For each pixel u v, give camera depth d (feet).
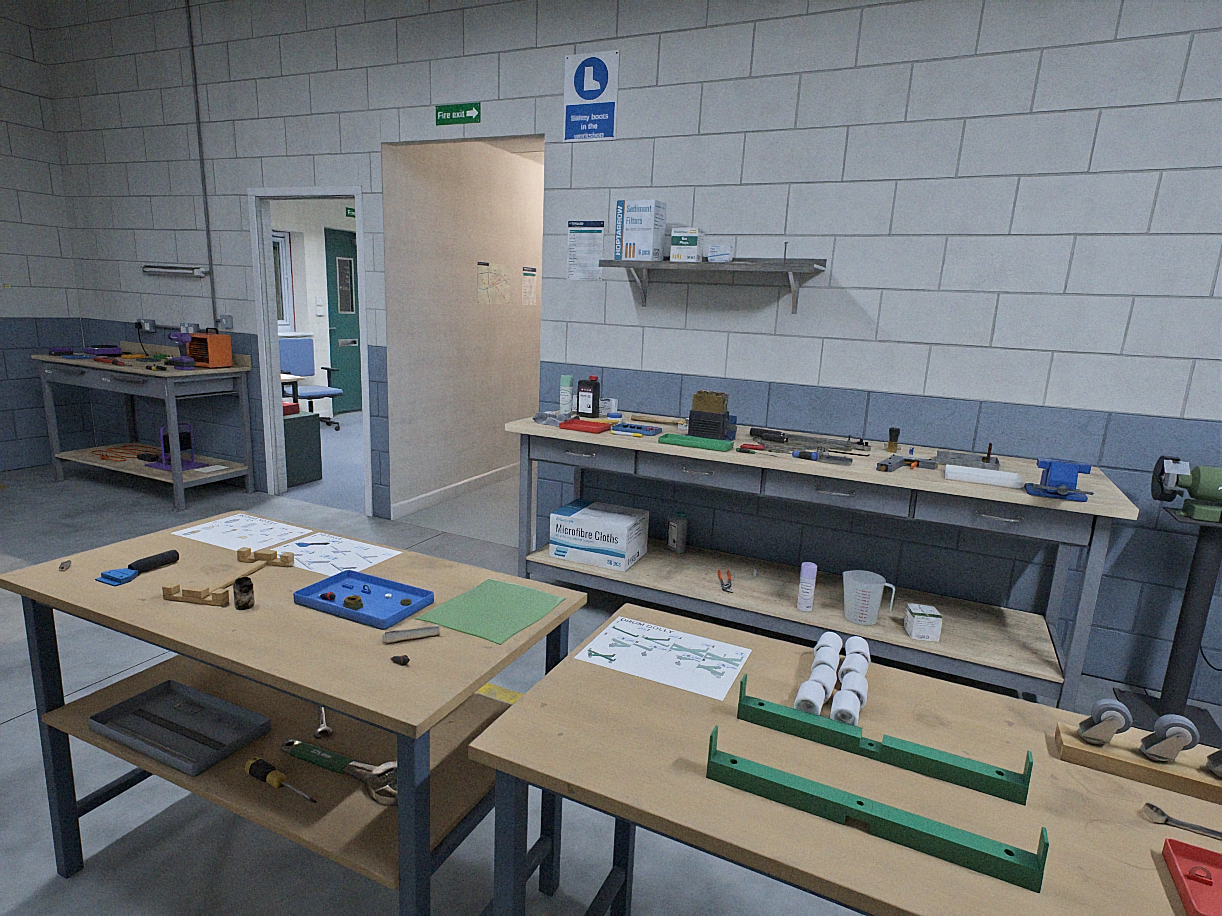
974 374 9.867
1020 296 9.473
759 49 10.313
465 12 12.217
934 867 2.937
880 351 10.330
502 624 4.860
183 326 16.706
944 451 9.514
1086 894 2.852
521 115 12.112
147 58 15.697
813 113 10.154
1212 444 8.904
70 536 13.373
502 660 4.409
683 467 9.672
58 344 18.092
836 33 9.856
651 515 12.411
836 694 3.907
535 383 19.749
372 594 5.220
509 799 3.642
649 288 11.676
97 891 5.770
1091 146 8.883
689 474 9.681
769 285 10.848
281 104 14.327
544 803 5.708
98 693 5.818
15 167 16.859
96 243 17.641
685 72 10.814
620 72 11.243
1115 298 9.047
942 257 9.779
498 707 5.835
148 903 5.673
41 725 5.608
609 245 11.844
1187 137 8.496
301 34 13.797
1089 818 3.278
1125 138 8.734
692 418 9.961
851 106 9.932
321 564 5.766
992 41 9.124
